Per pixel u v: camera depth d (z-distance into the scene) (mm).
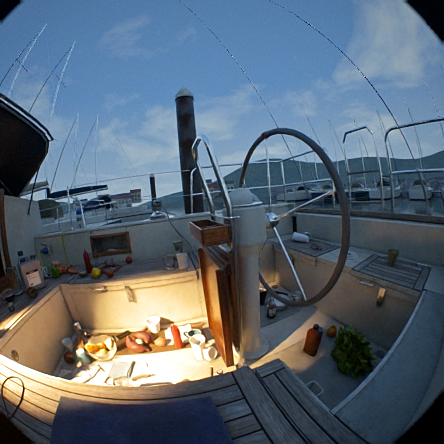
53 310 798
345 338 581
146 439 131
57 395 173
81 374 564
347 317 833
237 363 777
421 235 558
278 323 1081
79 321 1023
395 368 163
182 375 715
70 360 629
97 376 600
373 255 894
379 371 194
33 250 1248
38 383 170
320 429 126
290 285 1479
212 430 175
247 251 775
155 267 1340
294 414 197
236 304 687
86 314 1042
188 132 2858
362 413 107
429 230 495
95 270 1115
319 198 563
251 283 814
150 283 1157
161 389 317
